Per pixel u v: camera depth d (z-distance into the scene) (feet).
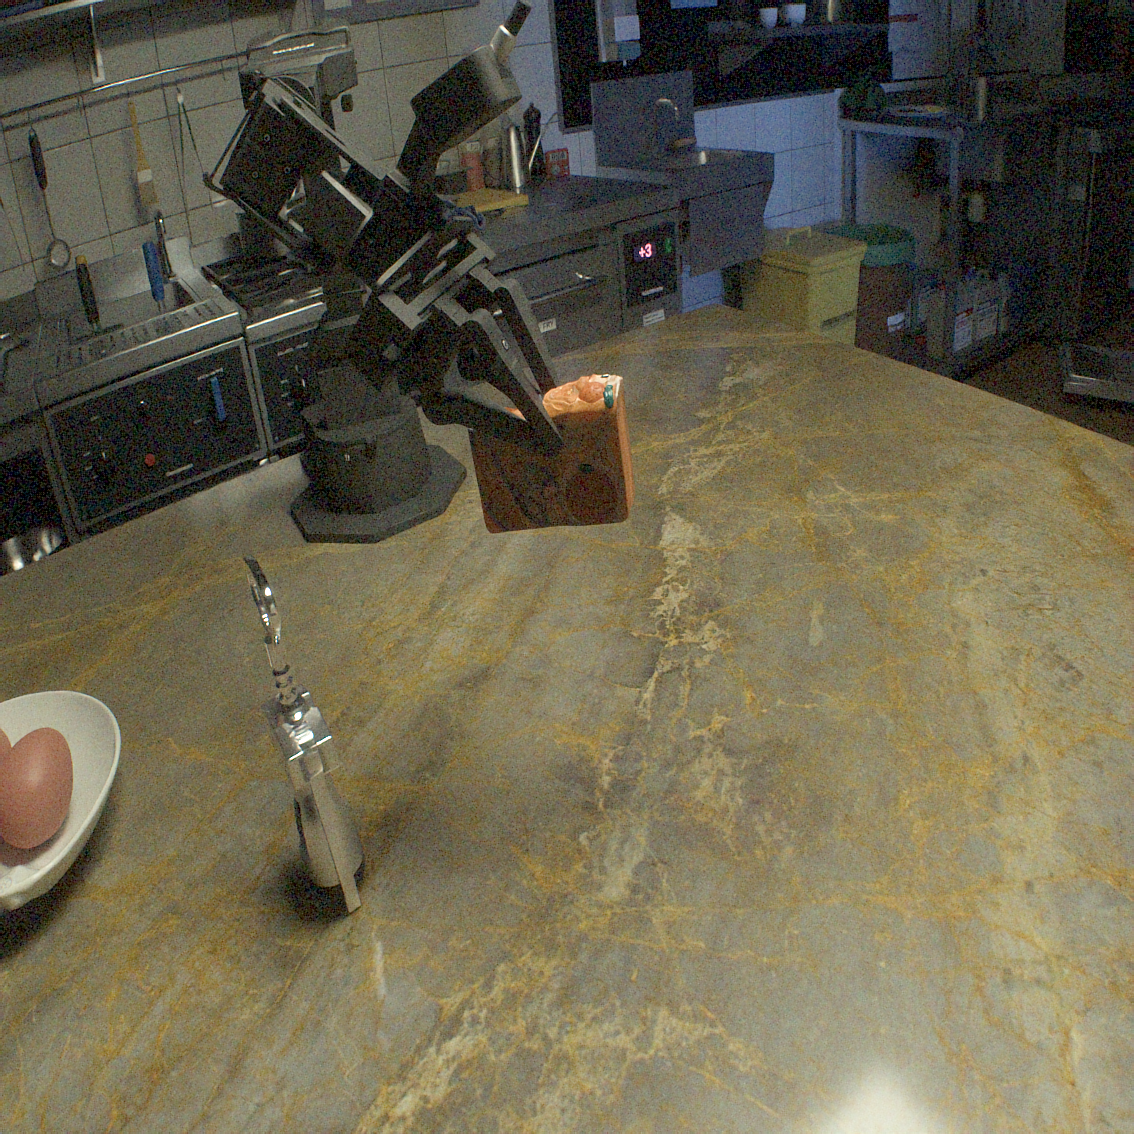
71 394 4.418
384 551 2.845
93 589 2.876
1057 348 11.648
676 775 1.855
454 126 1.276
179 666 2.414
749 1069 1.286
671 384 3.802
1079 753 1.717
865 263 9.365
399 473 3.015
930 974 1.367
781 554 2.541
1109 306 11.897
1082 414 9.724
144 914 1.658
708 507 2.832
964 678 1.978
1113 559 2.290
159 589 2.816
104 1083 1.336
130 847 1.822
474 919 1.598
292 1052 1.386
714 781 1.825
